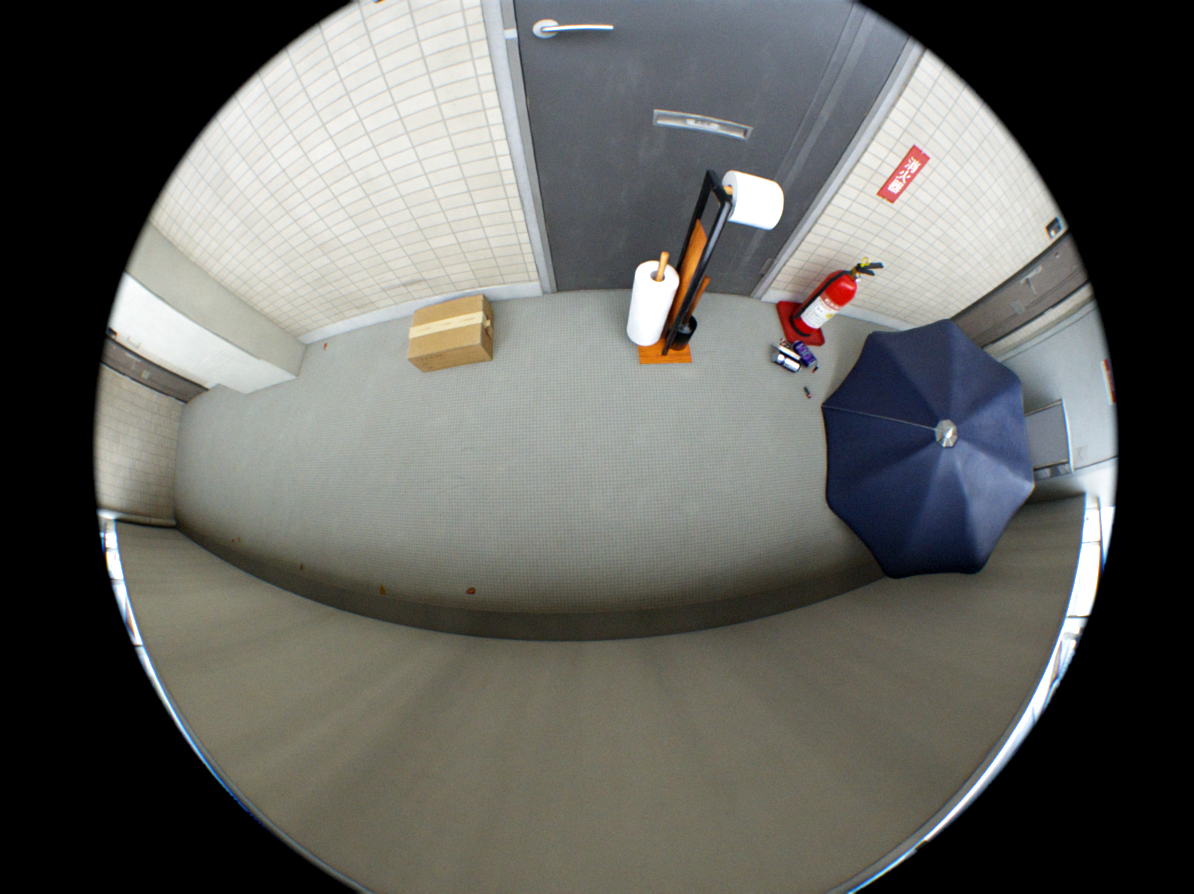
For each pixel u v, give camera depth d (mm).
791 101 317
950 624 412
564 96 385
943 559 619
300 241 546
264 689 248
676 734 434
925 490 671
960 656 270
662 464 1061
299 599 866
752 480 1058
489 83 313
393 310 1087
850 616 765
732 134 469
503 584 975
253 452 1013
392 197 561
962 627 360
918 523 692
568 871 112
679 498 1042
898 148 292
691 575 995
